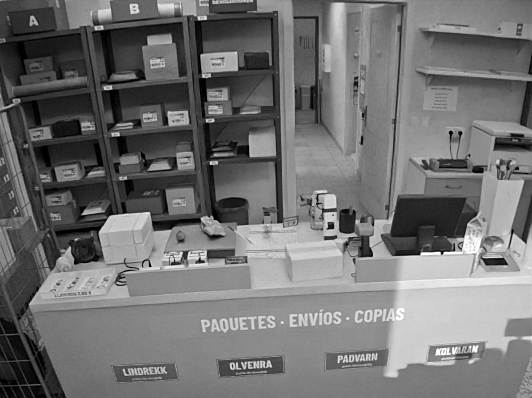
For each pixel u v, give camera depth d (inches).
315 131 324.62
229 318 74.22
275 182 154.11
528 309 78.74
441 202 72.00
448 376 86.42
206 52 127.34
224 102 123.12
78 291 69.77
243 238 83.49
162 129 123.29
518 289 75.96
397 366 83.60
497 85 139.09
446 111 143.71
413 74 136.02
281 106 139.32
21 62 121.40
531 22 127.26
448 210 73.48
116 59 125.25
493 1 123.33
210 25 122.81
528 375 106.10
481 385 88.88
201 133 125.13
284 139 145.72
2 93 112.01
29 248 79.30
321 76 327.15
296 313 74.81
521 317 79.66
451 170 138.21
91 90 114.27
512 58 133.90
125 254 78.11
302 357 80.31
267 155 132.44
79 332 73.11
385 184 162.66
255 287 71.70
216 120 123.51
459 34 129.03
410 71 135.03
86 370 77.88
